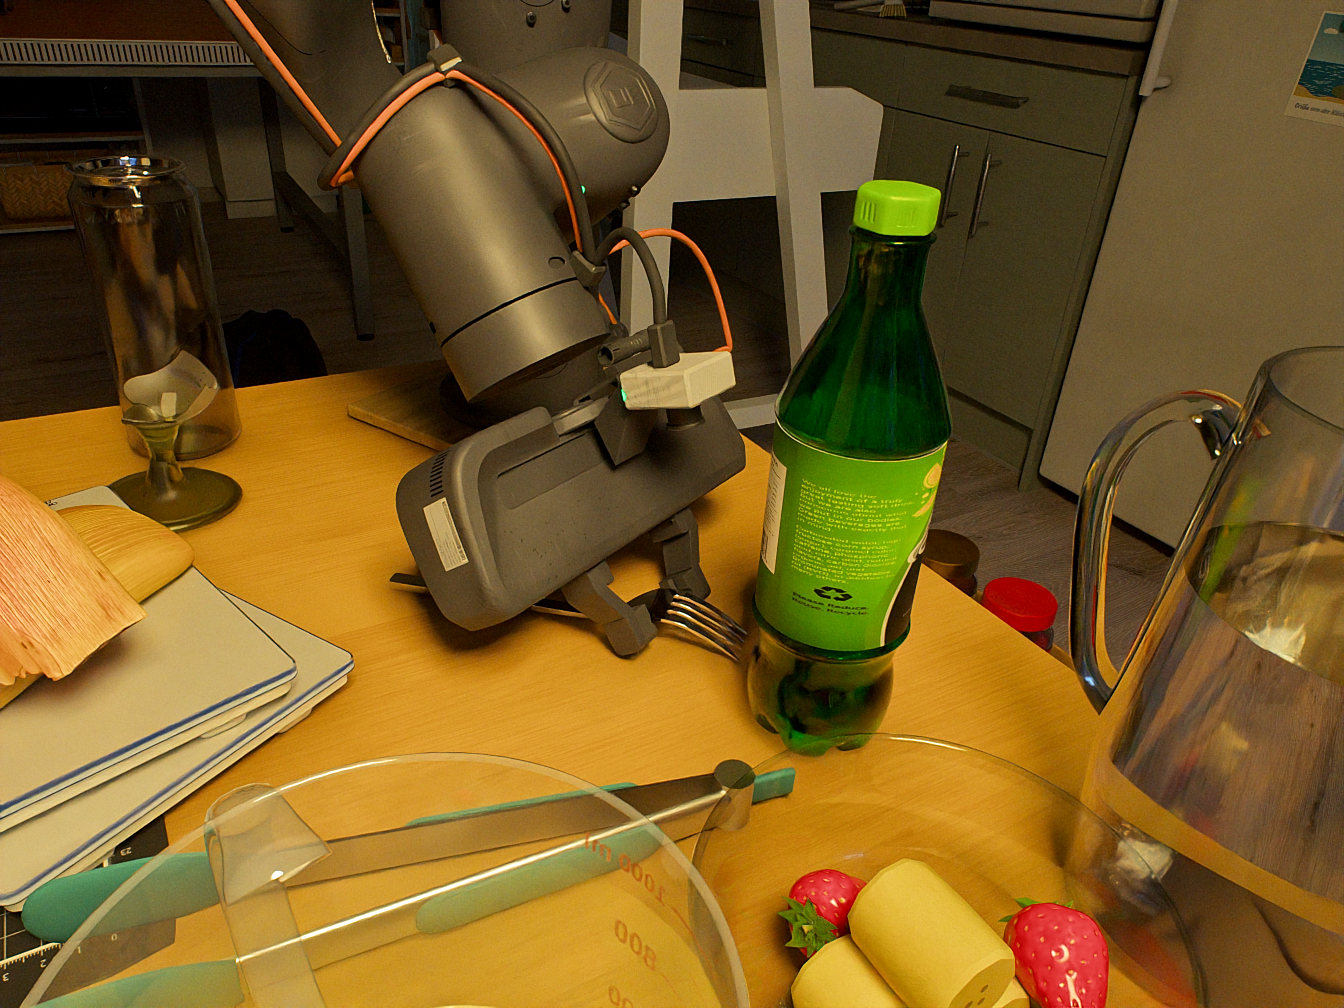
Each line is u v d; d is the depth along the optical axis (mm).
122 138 3499
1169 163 1761
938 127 2228
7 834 337
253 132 3726
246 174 3780
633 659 468
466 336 434
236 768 396
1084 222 1956
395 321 2991
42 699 367
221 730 381
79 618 349
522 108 407
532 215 437
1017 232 2100
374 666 455
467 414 652
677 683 455
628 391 418
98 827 341
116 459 613
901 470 335
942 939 269
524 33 538
